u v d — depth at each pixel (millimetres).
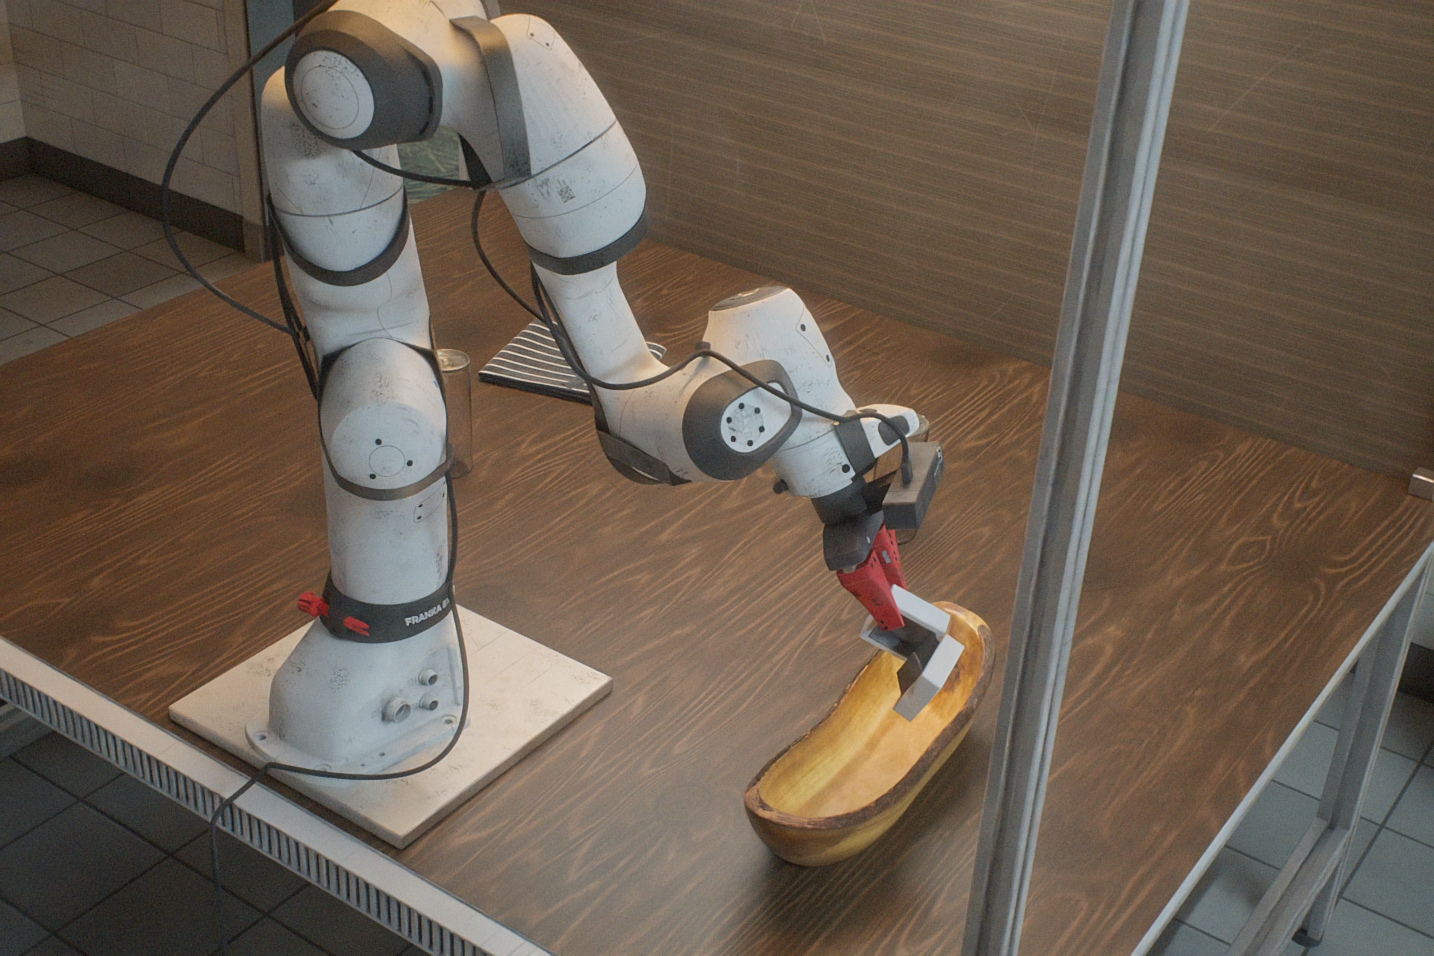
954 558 2106
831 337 2607
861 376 2503
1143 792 1755
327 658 1702
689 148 2771
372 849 1639
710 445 1480
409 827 1639
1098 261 992
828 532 1591
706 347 1503
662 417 1508
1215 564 2120
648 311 2656
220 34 4295
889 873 1639
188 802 1746
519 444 2293
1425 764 2993
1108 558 2121
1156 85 932
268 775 1718
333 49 1349
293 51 1368
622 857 1641
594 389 1582
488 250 2822
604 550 2086
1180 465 2324
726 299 1553
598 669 1886
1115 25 928
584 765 1750
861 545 1571
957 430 2379
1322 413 2340
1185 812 1732
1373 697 2394
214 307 2597
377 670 1696
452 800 1677
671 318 2638
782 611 1994
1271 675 1933
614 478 2230
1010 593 2047
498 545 2085
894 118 2539
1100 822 1713
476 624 1918
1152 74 926
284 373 2431
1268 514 2226
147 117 4577
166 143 4574
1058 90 2379
